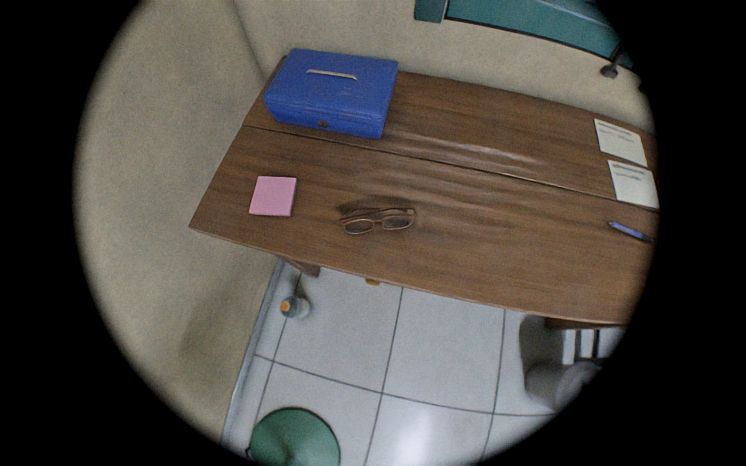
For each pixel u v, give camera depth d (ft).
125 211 1.375
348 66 1.720
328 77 1.674
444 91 1.974
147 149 1.459
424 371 3.456
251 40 2.167
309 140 1.787
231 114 2.200
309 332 3.712
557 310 1.272
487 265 1.394
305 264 3.231
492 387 3.317
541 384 2.889
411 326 3.732
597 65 1.583
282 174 1.669
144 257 1.563
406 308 3.846
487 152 1.719
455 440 3.017
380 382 3.405
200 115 1.845
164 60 1.420
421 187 1.613
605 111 1.885
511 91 1.977
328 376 3.446
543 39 1.581
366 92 1.607
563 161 1.683
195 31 1.588
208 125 1.953
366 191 1.606
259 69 2.445
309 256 1.433
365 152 1.736
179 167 1.751
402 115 1.870
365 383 3.402
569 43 1.548
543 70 1.773
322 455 2.887
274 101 1.633
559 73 1.750
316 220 1.526
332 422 3.174
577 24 1.413
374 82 1.646
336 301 3.906
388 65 1.718
